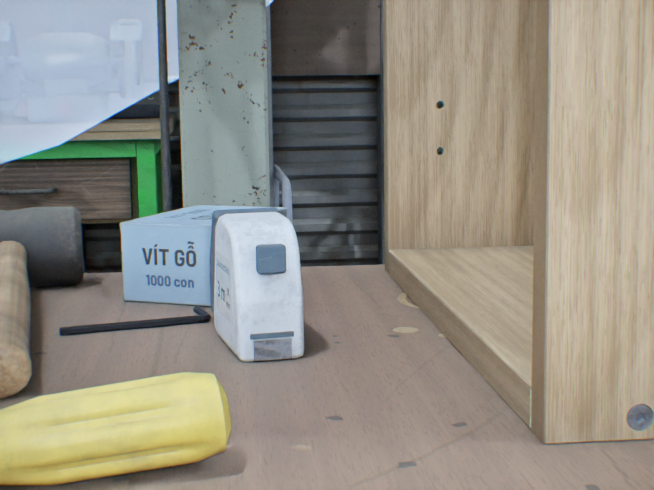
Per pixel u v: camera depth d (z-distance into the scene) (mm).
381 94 3237
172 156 3301
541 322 425
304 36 3191
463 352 562
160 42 815
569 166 412
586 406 426
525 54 790
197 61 965
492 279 675
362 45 3211
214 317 615
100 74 2595
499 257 758
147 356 573
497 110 794
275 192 3153
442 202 799
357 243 3391
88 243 3312
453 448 424
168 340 608
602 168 414
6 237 746
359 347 586
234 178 982
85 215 2549
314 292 740
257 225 566
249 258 555
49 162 2525
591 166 413
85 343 603
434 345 588
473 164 798
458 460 410
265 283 556
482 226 804
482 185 800
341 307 690
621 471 397
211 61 966
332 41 3201
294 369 543
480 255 767
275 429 450
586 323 421
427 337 606
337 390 505
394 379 522
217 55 966
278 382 520
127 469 390
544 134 414
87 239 3299
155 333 625
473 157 797
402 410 473
